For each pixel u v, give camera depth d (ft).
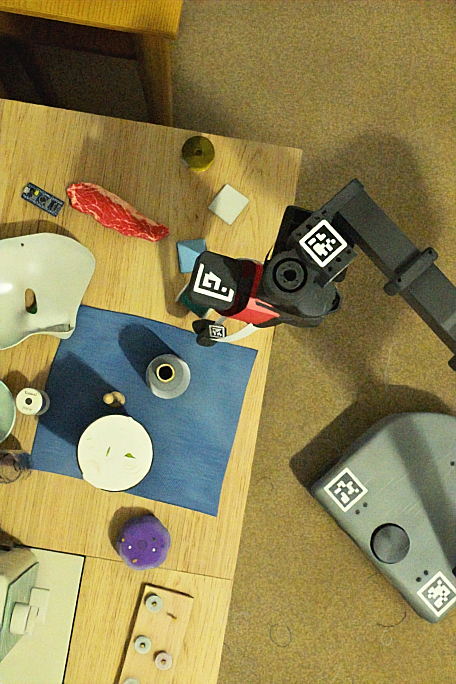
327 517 6.407
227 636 6.327
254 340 4.025
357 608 6.360
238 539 3.953
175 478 3.966
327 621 6.348
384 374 6.496
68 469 3.960
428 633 6.355
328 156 6.618
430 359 6.512
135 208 4.063
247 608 6.345
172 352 4.008
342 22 6.702
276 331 6.507
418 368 6.505
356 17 6.707
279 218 4.072
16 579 3.429
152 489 3.961
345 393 6.480
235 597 6.350
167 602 3.887
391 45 6.694
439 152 6.636
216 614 3.926
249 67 6.660
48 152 4.076
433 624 6.361
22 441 3.970
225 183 4.080
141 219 4.027
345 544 6.394
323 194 6.594
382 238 2.729
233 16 6.689
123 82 6.633
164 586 3.931
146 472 3.547
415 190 6.610
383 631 6.350
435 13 6.721
